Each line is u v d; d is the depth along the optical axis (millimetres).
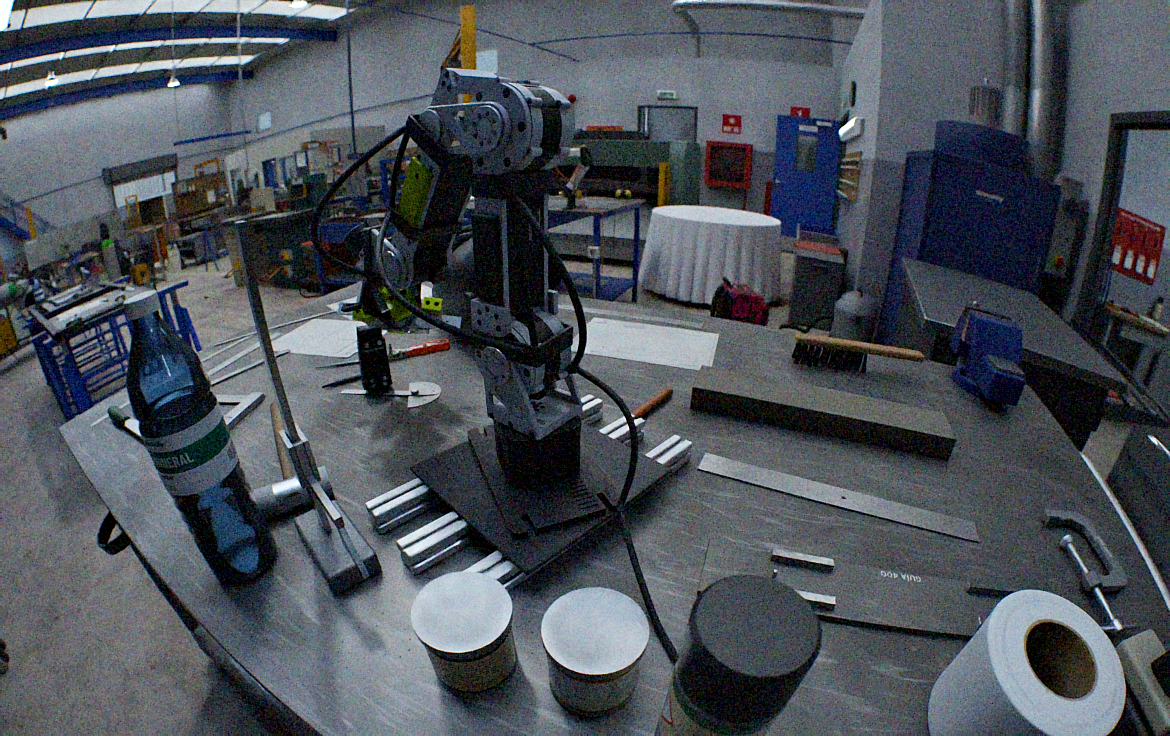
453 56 5764
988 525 491
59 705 846
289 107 14958
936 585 416
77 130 10417
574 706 340
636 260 4077
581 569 487
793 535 517
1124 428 2244
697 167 5441
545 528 481
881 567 459
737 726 195
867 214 3093
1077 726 168
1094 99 1451
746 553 487
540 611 440
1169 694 158
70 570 1359
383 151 14010
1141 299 2112
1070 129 1794
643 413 746
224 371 933
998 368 718
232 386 865
